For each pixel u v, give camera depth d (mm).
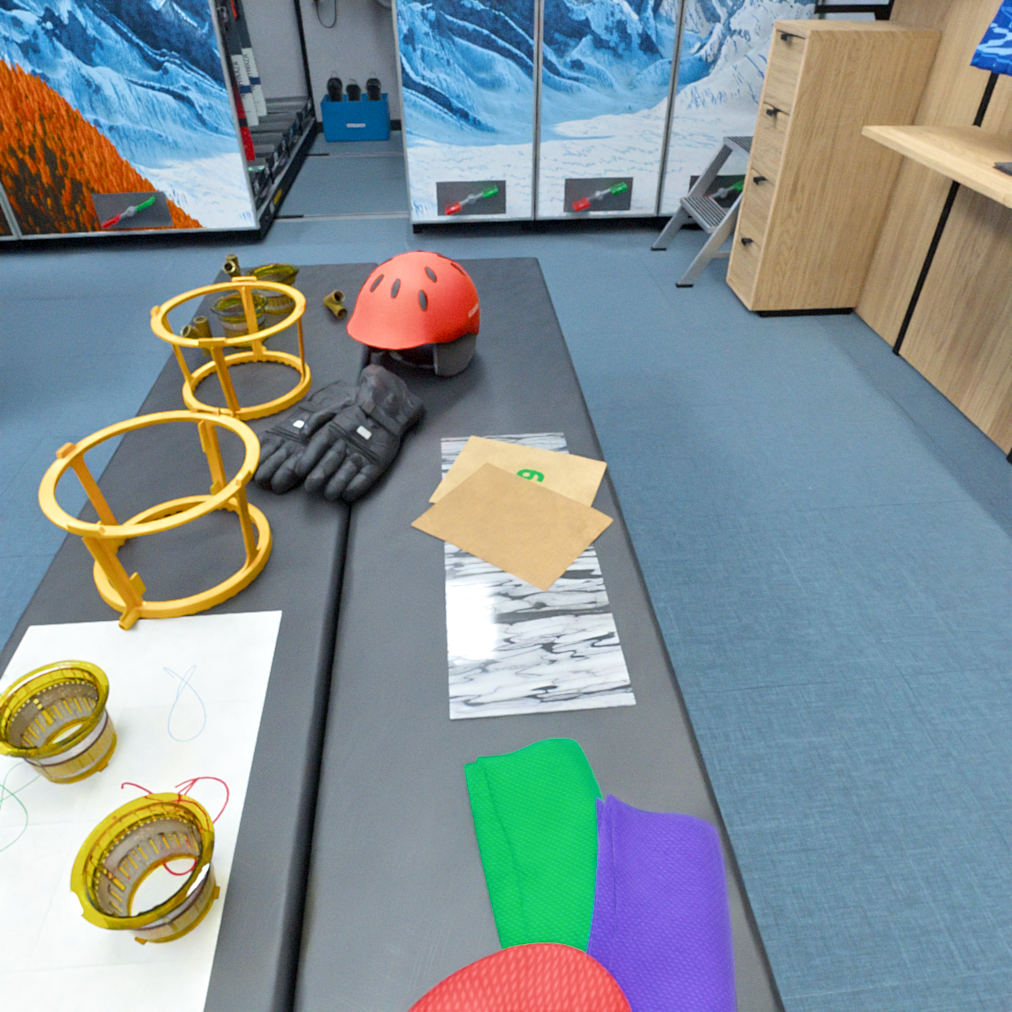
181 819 639
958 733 1282
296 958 629
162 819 641
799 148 2248
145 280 2913
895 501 1796
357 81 4761
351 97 4596
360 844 685
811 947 1014
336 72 4717
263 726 786
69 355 2412
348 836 691
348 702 810
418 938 621
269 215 3324
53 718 764
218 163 2912
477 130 2922
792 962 999
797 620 1493
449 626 893
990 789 1198
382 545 1012
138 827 635
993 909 1050
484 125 2912
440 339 1292
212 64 2694
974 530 1710
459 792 726
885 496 1812
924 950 1009
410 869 667
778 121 2287
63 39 2599
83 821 701
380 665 850
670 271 2963
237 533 1033
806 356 2390
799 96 2152
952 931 1027
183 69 2695
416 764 750
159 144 2848
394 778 738
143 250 3180
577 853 649
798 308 2597
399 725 787
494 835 677
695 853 641
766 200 2410
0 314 2672
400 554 998
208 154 2888
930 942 1017
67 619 906
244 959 607
